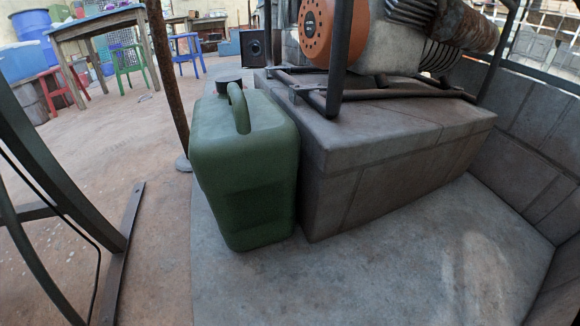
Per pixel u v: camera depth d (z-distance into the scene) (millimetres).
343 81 245
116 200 475
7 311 166
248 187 260
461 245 352
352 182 293
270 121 254
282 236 377
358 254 368
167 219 440
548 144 297
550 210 298
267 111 281
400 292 293
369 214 399
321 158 253
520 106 356
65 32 844
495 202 446
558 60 767
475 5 1273
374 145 256
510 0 223
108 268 312
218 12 3313
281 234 371
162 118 947
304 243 395
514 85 358
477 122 354
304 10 353
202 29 3544
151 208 464
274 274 339
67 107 1417
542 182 321
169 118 941
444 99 445
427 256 346
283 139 237
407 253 358
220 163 219
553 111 271
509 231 355
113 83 2103
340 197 308
